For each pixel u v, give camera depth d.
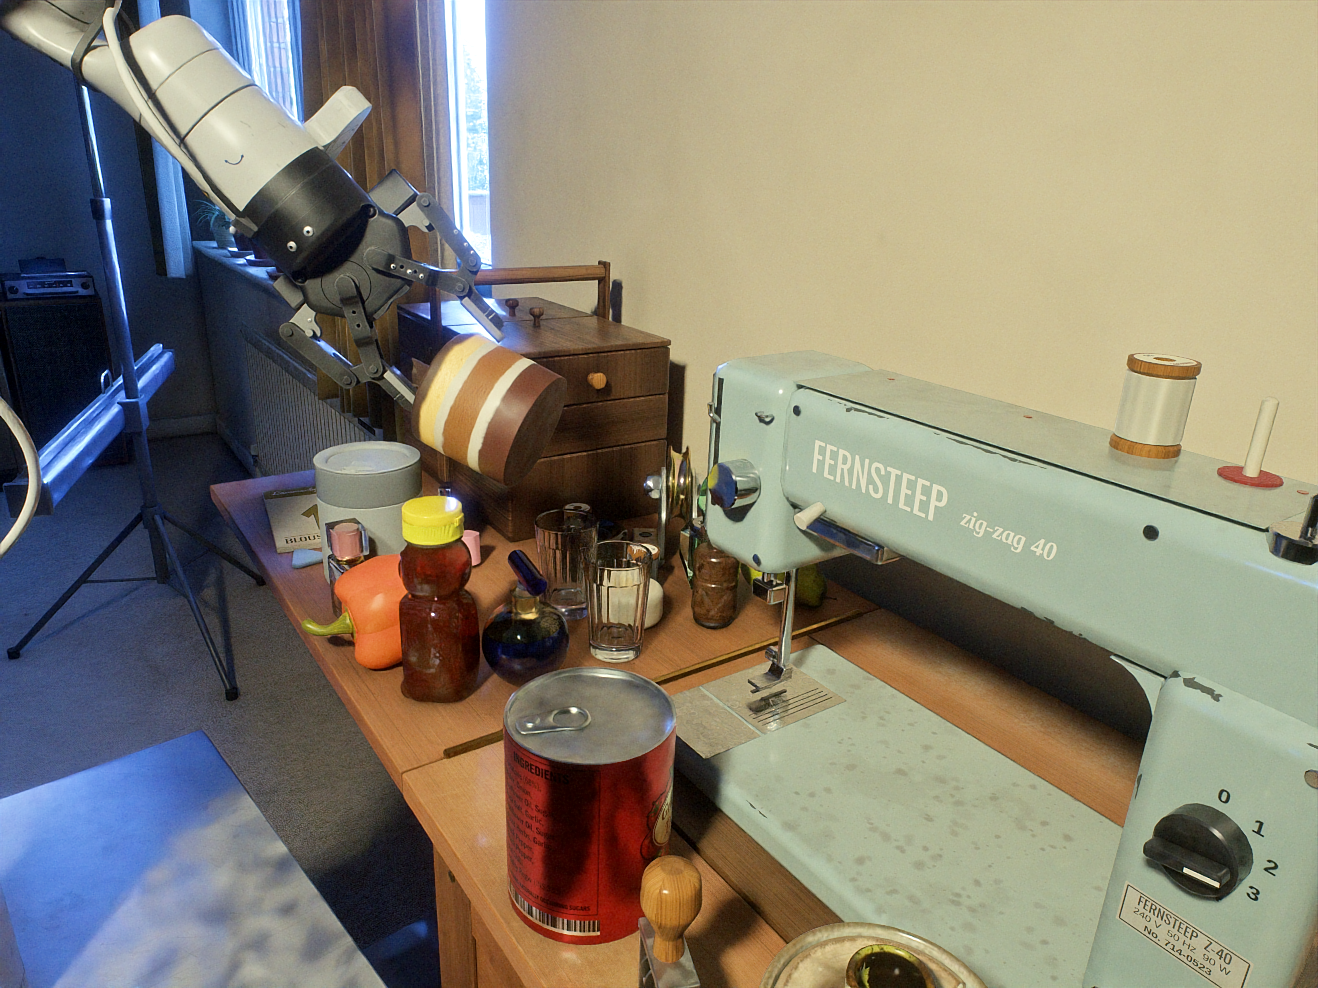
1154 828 0.353
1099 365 0.648
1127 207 0.613
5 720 1.880
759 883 0.510
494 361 0.609
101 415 1.866
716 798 0.559
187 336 3.605
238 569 2.577
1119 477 0.375
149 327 3.520
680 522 1.008
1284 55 0.526
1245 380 0.572
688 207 0.998
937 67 0.714
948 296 0.742
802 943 0.351
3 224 3.170
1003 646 0.756
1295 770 0.320
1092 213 0.633
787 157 0.863
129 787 0.755
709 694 0.639
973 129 0.698
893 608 0.850
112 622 2.272
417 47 1.184
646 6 0.998
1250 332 0.565
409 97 1.158
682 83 0.970
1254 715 0.332
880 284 0.797
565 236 1.223
